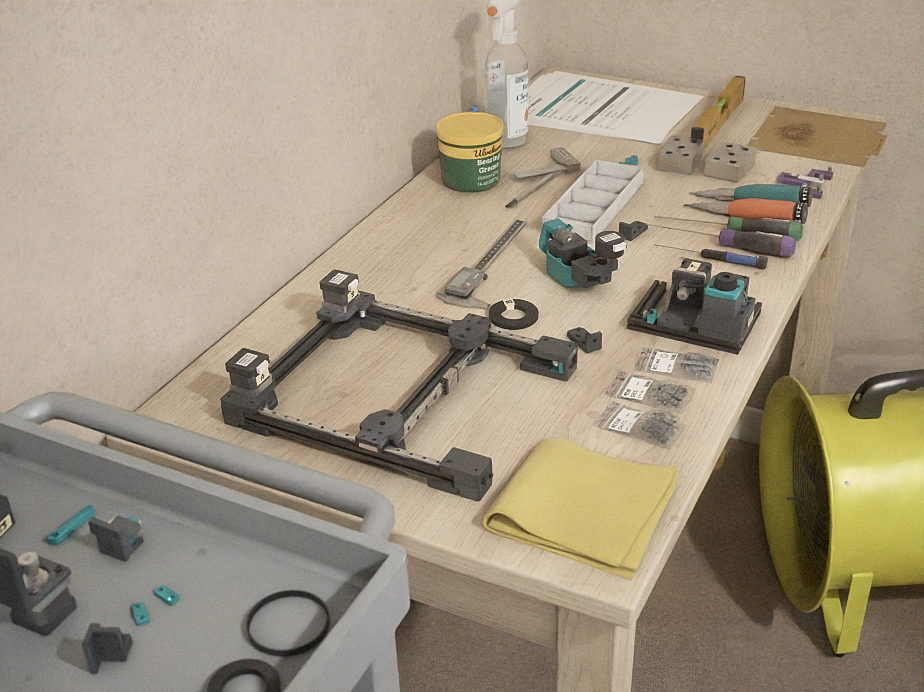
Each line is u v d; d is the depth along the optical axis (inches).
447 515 45.57
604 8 82.41
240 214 56.66
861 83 77.05
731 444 95.11
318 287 60.13
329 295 55.42
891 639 77.75
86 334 48.86
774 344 55.90
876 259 82.78
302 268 62.81
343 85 62.30
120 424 40.98
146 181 50.03
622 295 58.64
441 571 47.34
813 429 77.14
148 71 48.58
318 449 49.18
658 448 48.59
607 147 73.22
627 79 82.52
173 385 53.32
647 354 54.21
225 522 37.79
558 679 46.23
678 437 49.14
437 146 73.81
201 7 50.64
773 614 79.87
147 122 49.24
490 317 56.85
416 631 79.53
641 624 79.47
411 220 65.91
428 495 46.57
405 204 67.57
